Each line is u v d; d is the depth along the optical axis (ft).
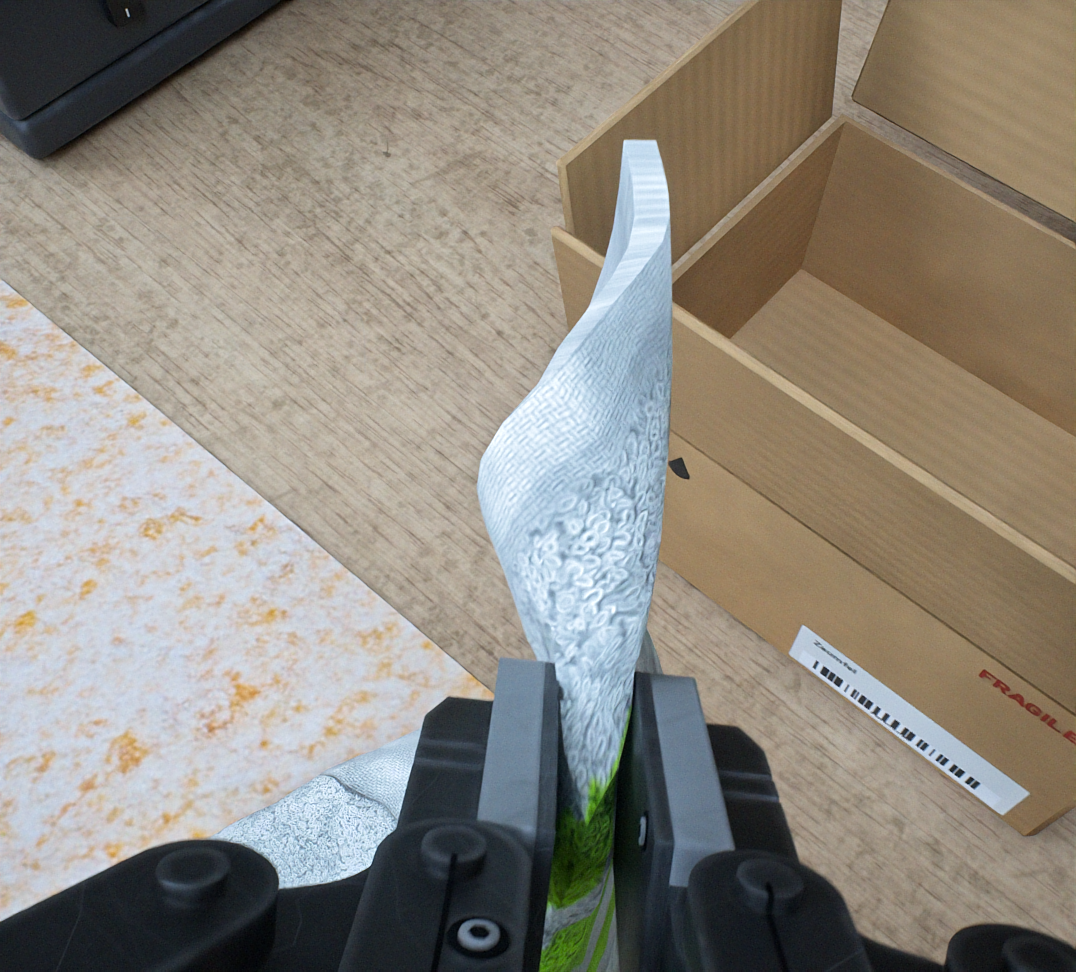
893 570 1.137
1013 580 0.981
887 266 1.613
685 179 1.307
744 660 1.466
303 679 1.447
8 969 0.263
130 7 1.754
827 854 1.355
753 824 0.377
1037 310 1.493
